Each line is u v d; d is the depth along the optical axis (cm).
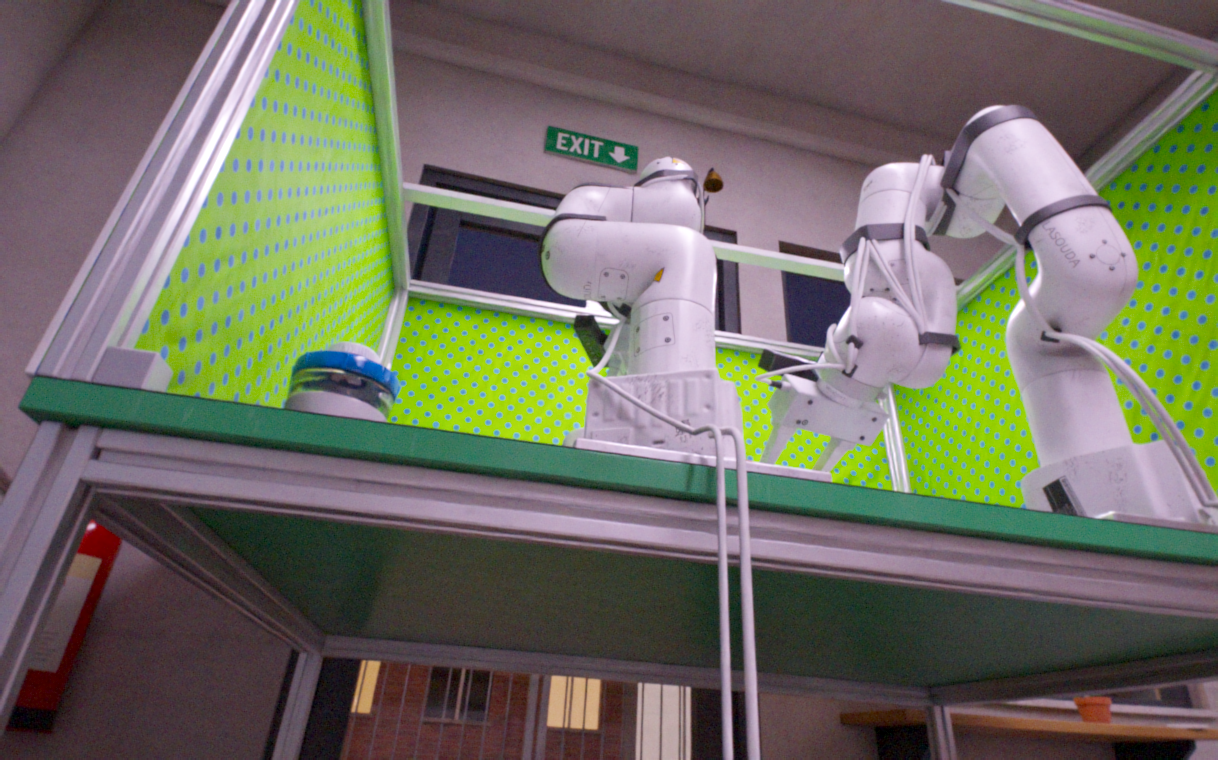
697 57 259.5
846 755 157.2
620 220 83.1
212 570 61.2
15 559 36.9
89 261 44.3
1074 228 65.4
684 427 48.3
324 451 42.1
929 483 150.0
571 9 245.8
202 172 51.6
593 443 46.8
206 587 66.2
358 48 96.6
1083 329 67.5
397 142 118.7
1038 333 70.9
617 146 234.2
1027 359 72.4
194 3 220.4
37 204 174.3
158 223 46.7
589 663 122.5
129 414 40.2
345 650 115.5
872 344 73.6
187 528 55.2
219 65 54.8
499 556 62.7
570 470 44.2
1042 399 69.2
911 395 161.6
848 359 73.5
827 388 78.1
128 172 185.1
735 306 216.7
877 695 130.5
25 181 176.5
